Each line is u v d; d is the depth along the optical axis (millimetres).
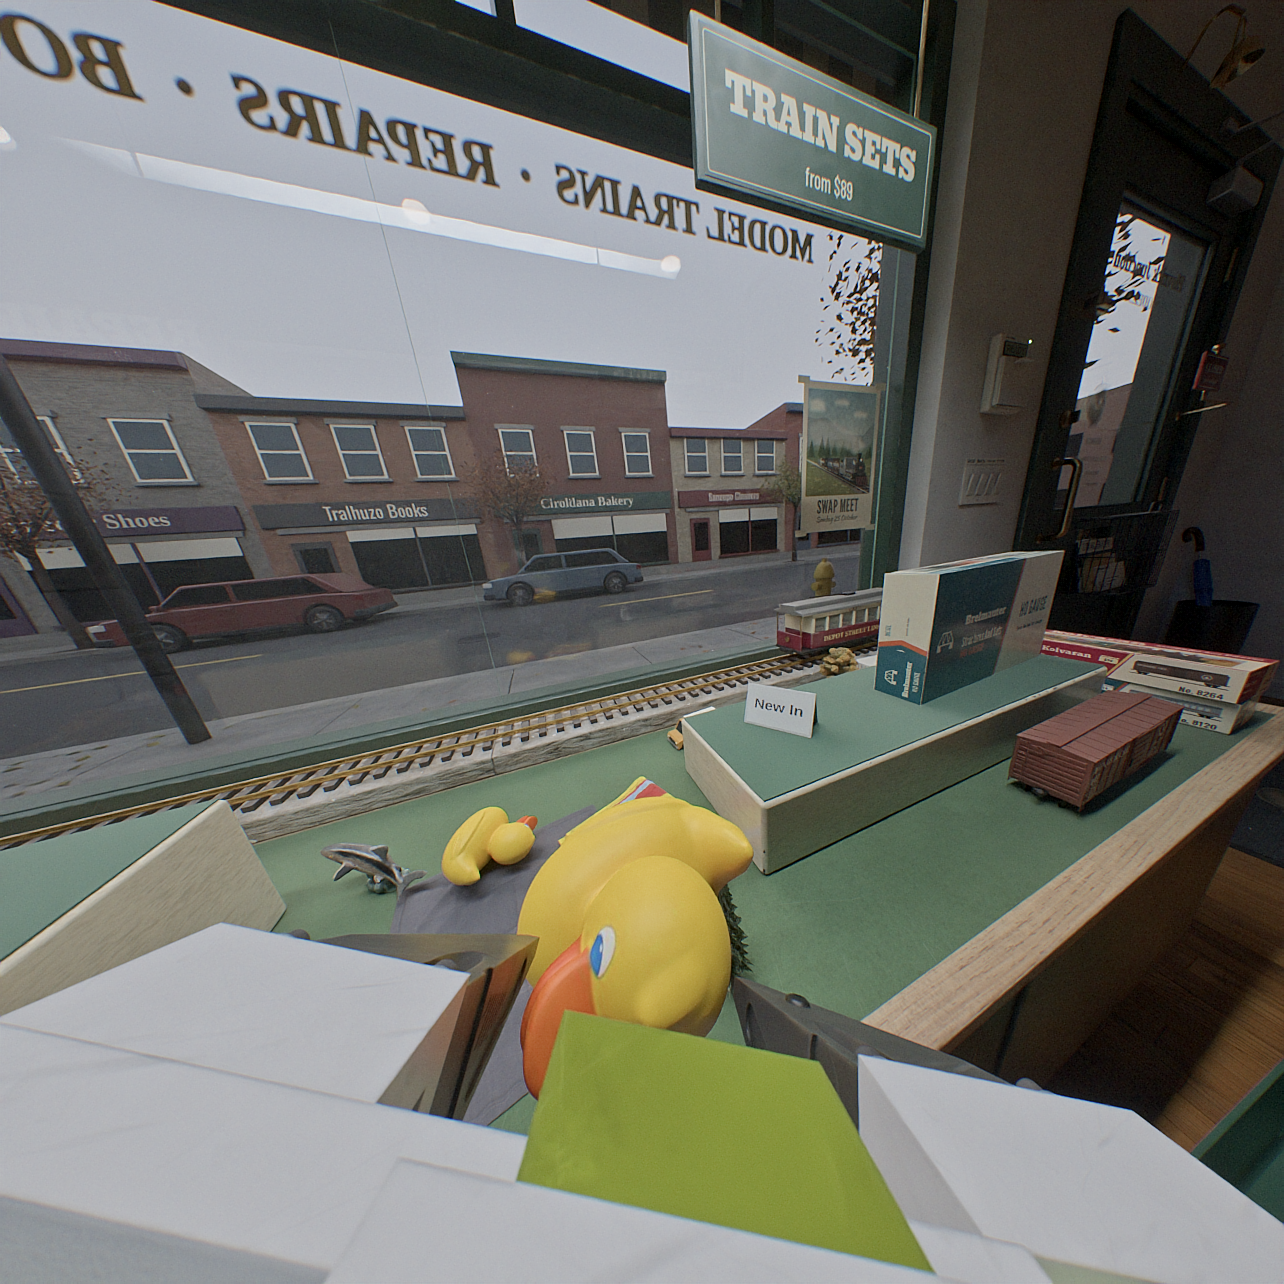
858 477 965
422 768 535
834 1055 54
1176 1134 496
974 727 425
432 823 465
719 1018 245
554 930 108
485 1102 216
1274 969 658
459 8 480
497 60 513
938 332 848
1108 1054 575
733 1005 251
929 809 409
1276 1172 460
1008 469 1037
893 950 275
